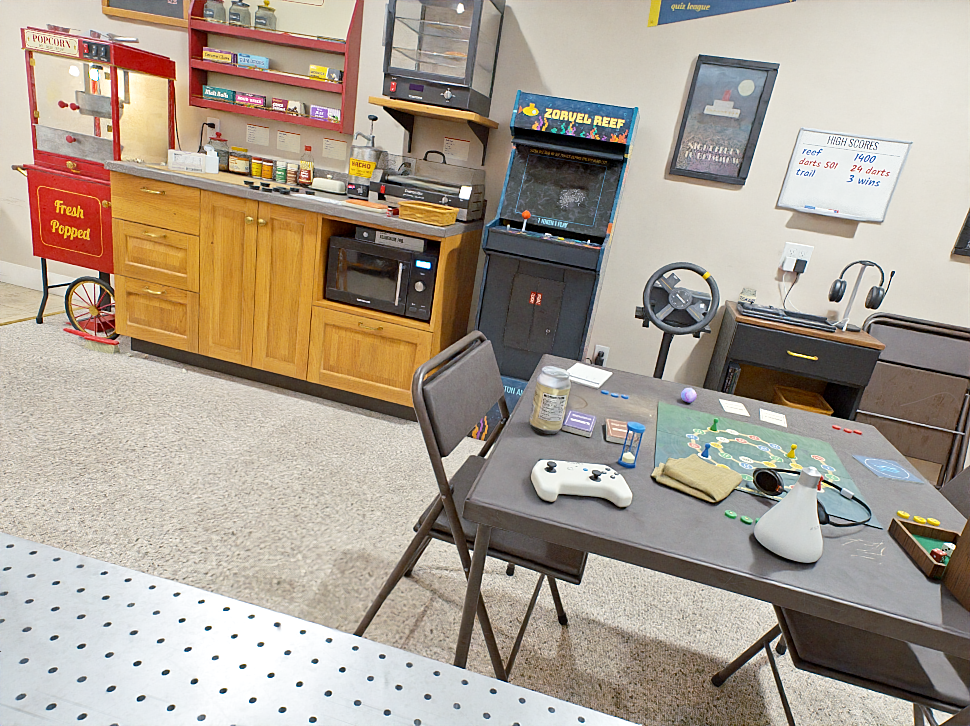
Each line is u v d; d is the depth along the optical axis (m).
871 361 2.433
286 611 1.636
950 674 1.141
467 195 2.728
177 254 2.835
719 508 1.040
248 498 2.089
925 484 1.286
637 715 1.505
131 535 1.826
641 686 1.591
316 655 0.534
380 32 2.937
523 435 1.189
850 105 2.572
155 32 3.204
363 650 0.546
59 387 2.642
